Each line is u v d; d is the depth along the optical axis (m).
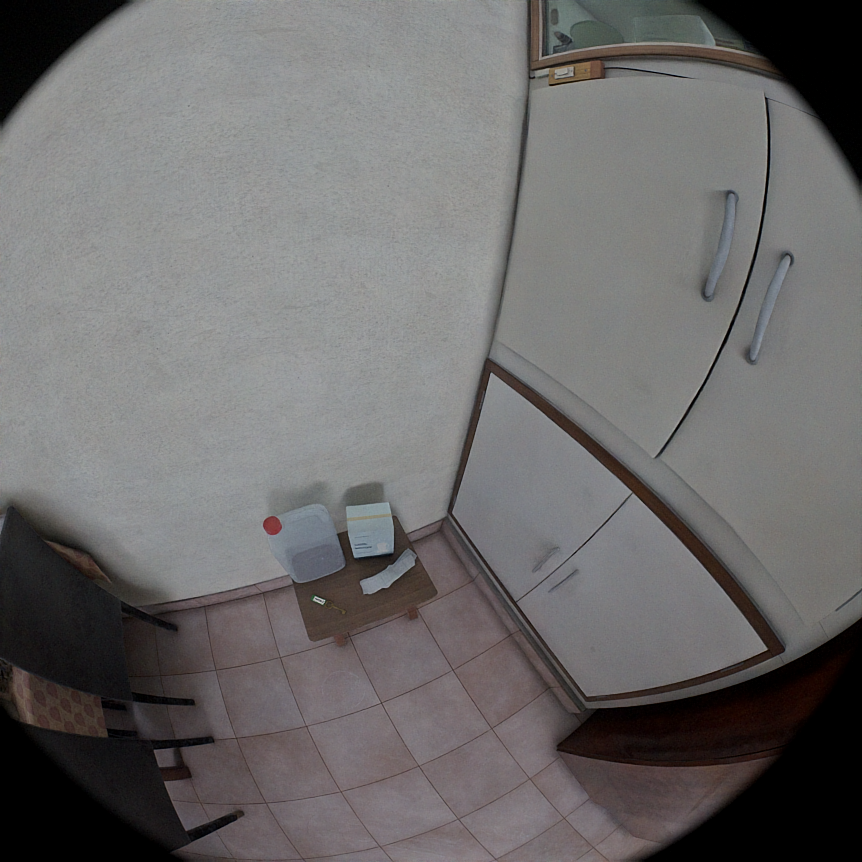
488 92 0.326
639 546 0.434
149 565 0.631
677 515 0.363
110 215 0.209
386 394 0.701
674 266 0.275
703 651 0.252
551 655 0.724
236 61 0.149
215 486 0.610
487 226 0.538
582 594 0.590
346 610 0.691
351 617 0.676
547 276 0.509
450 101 0.327
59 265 0.188
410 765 0.500
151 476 0.499
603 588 0.525
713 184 0.160
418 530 1.243
